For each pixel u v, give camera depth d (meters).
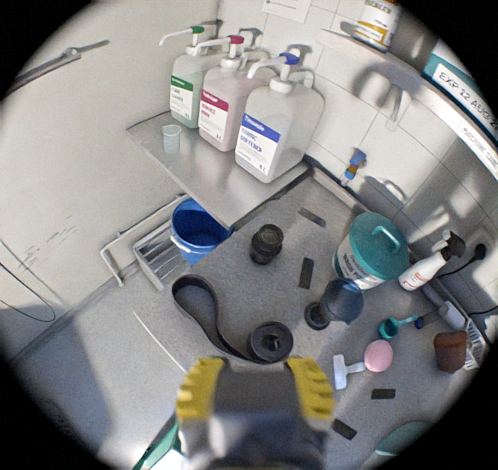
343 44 0.226
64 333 1.055
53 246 0.760
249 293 0.484
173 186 1.170
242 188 0.637
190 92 0.634
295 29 0.489
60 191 0.656
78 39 0.356
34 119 0.418
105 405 0.893
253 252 0.500
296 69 0.577
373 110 0.502
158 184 1.071
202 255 1.051
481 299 0.464
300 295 0.499
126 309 1.244
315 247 0.574
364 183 0.645
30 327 0.837
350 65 0.466
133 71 0.576
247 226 0.573
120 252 1.173
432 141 0.426
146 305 0.430
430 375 0.410
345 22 0.389
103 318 1.179
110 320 1.184
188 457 0.051
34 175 0.527
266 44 0.578
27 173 0.499
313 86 0.578
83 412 0.820
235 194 0.621
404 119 0.453
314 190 0.684
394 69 0.203
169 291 0.456
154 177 1.018
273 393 0.051
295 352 0.428
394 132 0.494
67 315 1.076
